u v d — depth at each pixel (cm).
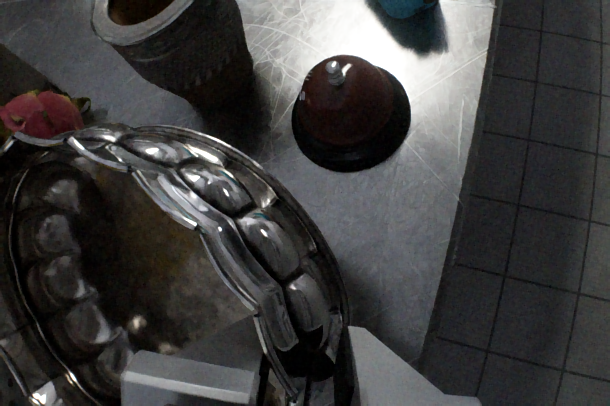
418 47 30.6
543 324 103.0
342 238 27.9
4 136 27.4
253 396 9.2
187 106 34.9
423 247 26.3
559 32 125.4
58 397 15.9
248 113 32.9
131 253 19.0
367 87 25.8
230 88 32.4
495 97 125.2
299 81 32.5
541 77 122.8
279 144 31.3
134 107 36.6
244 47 31.2
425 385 11.0
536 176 114.8
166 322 19.0
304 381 13.4
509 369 102.2
